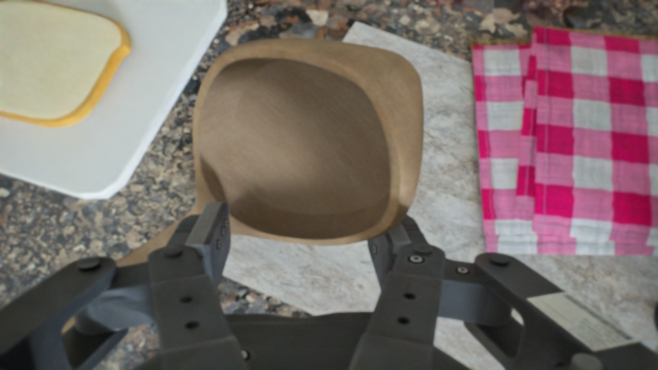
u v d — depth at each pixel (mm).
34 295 103
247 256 311
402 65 108
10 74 324
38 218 318
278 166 162
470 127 341
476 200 324
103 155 320
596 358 86
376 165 136
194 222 153
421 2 374
